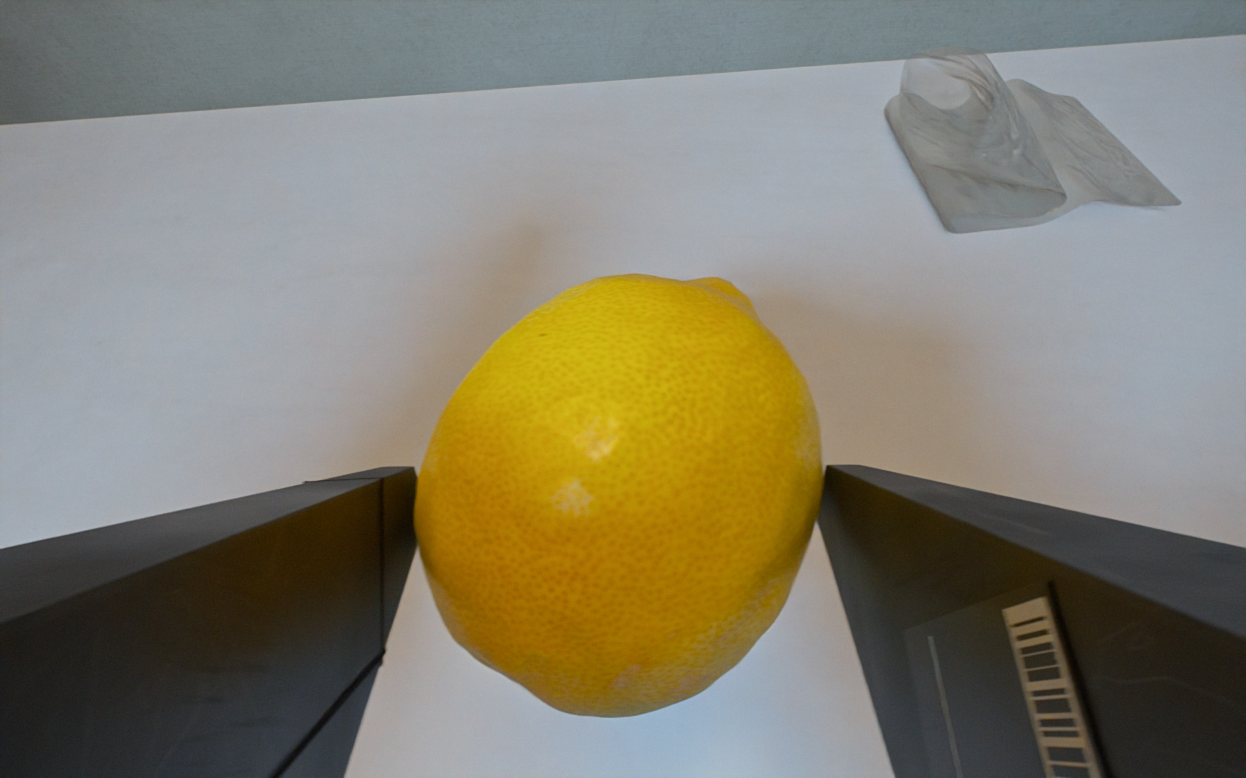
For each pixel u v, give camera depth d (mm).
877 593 78
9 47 721
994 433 267
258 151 449
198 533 56
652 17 659
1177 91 390
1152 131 370
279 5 669
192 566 50
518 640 79
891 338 301
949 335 299
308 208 404
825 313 313
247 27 689
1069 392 275
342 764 75
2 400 332
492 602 79
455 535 81
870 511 80
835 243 341
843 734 208
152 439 307
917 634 67
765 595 83
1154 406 267
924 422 273
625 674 79
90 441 310
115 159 461
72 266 392
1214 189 338
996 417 271
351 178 419
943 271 322
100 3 677
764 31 665
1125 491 247
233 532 56
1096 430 263
